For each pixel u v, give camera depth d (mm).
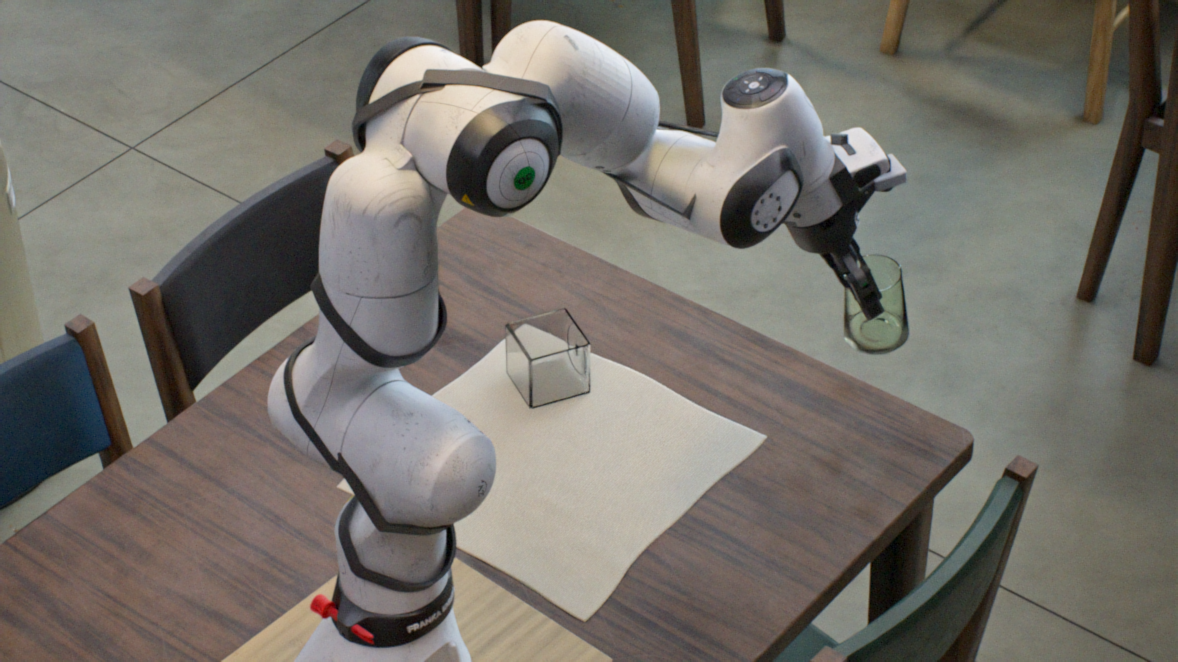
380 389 2228
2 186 3592
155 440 2791
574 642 2484
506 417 2790
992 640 3475
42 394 2781
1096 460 3769
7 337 3686
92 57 4889
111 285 4269
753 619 2512
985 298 4109
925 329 4051
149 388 4033
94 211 4454
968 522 3673
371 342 2135
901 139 4504
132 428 3953
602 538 2620
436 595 2351
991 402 3893
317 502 2691
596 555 2598
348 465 2222
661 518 2640
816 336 4051
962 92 4620
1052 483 3732
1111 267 4160
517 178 2045
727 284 4178
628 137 2185
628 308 2942
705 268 4218
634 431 2759
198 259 2915
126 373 4069
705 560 2585
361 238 2081
